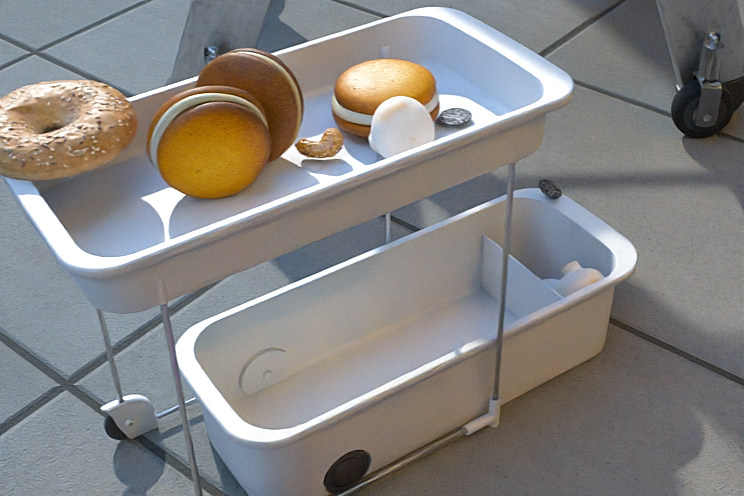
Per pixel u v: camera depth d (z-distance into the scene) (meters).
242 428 0.820
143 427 0.949
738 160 1.286
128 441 0.946
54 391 0.998
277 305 0.951
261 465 0.846
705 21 1.274
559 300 0.931
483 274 1.088
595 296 0.959
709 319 1.058
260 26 1.264
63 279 1.131
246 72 0.744
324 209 0.698
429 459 0.923
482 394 0.939
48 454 0.935
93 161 0.702
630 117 1.371
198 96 0.703
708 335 1.040
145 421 0.947
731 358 1.013
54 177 0.696
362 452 0.884
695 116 1.299
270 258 0.695
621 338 1.039
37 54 1.551
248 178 0.739
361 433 0.868
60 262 0.632
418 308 1.063
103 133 0.707
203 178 0.724
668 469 0.907
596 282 0.950
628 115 1.375
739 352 1.019
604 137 1.334
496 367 0.909
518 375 0.956
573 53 1.514
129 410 0.929
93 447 0.941
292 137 0.761
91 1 1.694
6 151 0.693
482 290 1.095
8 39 1.594
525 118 0.755
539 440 0.937
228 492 0.898
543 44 1.538
